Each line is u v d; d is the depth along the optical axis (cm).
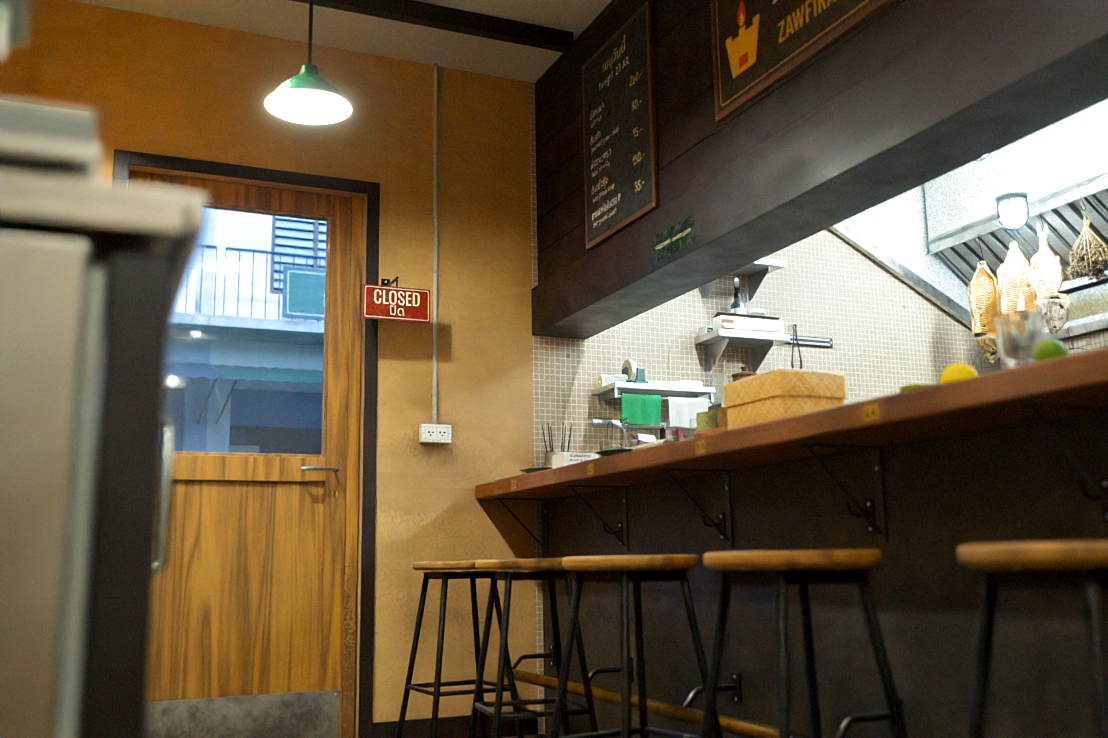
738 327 461.8
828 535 264.2
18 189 75.0
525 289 445.6
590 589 384.9
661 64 358.8
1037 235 490.4
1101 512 194.1
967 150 249.7
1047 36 207.9
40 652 71.3
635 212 366.1
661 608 337.5
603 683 371.2
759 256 333.5
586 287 396.1
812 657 206.5
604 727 368.6
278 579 390.5
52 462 73.6
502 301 440.4
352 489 404.5
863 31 263.3
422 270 428.7
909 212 536.4
